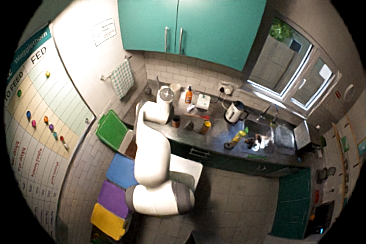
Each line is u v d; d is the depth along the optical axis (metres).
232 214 1.242
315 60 0.494
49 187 0.197
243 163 1.174
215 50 0.603
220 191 1.492
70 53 0.318
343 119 0.520
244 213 1.233
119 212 0.574
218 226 1.122
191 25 0.514
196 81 1.206
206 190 1.499
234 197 1.424
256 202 1.335
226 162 1.259
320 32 0.261
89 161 0.643
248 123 1.252
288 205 0.918
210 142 1.015
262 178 1.603
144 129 0.377
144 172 0.247
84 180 0.562
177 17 0.488
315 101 0.783
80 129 0.531
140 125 0.396
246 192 1.466
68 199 0.334
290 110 1.021
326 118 0.789
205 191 1.488
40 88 0.188
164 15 0.486
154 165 0.265
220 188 1.522
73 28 0.252
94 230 0.471
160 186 0.261
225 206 1.336
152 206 0.231
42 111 0.222
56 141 0.328
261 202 1.322
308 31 0.350
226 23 0.451
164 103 0.507
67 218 0.231
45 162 0.222
